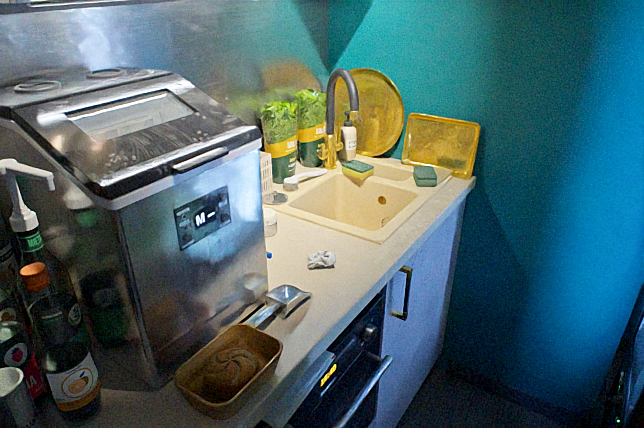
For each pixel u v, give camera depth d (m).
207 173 0.737
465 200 1.631
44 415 0.735
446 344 1.939
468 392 1.901
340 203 1.641
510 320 1.725
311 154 1.625
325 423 1.076
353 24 1.618
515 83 1.399
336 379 1.062
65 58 0.937
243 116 1.421
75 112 0.710
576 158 1.385
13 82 0.869
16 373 0.628
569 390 1.699
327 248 1.179
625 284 1.444
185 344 0.798
